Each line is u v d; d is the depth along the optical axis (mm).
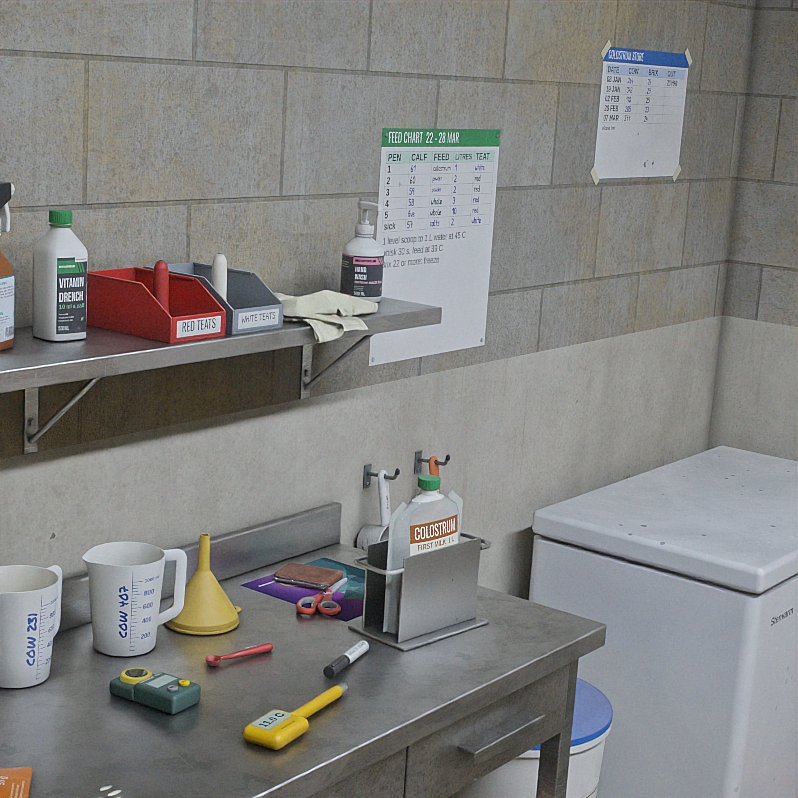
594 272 3608
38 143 2243
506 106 3191
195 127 2490
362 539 3020
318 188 2761
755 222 4111
